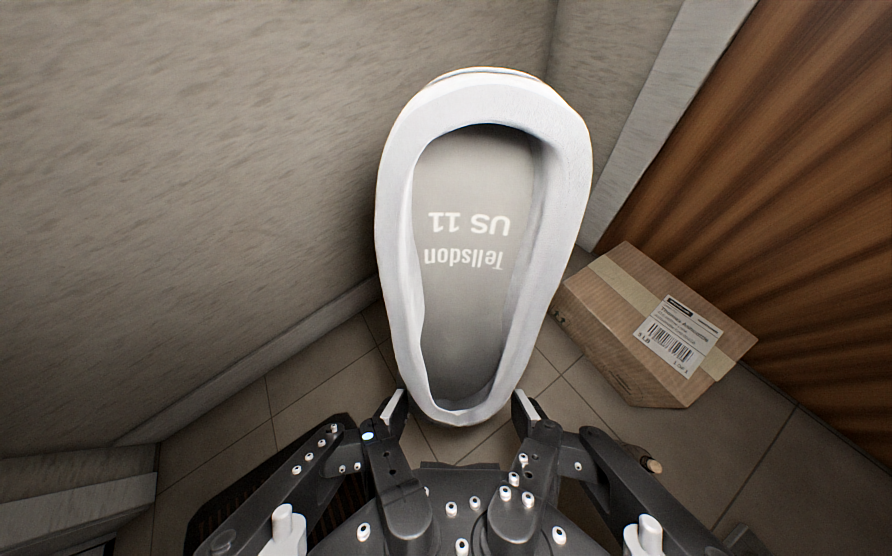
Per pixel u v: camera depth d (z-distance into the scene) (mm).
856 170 195
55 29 138
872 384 257
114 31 152
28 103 149
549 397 419
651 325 329
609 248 515
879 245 205
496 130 88
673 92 272
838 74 177
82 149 178
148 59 169
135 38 159
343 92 265
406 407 140
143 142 198
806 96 197
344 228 404
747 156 253
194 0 163
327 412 466
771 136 229
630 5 268
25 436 304
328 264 438
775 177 243
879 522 261
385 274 84
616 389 399
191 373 414
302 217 345
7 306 210
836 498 281
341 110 277
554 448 77
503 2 289
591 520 319
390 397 138
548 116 50
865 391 266
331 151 304
